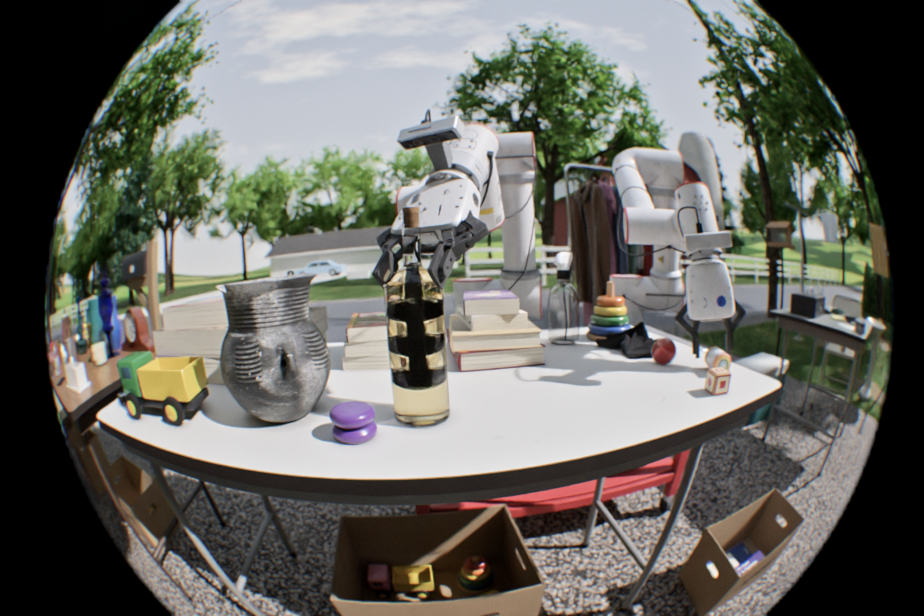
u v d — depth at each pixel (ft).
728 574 1.326
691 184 1.756
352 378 1.968
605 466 1.083
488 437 1.270
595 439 1.179
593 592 2.331
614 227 6.831
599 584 2.435
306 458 1.071
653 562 1.788
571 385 1.752
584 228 7.409
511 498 3.252
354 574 2.417
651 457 1.315
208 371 1.708
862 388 2.774
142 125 10.672
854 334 1.782
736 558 1.852
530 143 2.842
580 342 2.622
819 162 10.355
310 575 2.541
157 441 0.898
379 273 1.367
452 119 1.359
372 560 2.756
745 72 8.713
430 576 2.682
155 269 6.061
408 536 2.759
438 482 1.007
